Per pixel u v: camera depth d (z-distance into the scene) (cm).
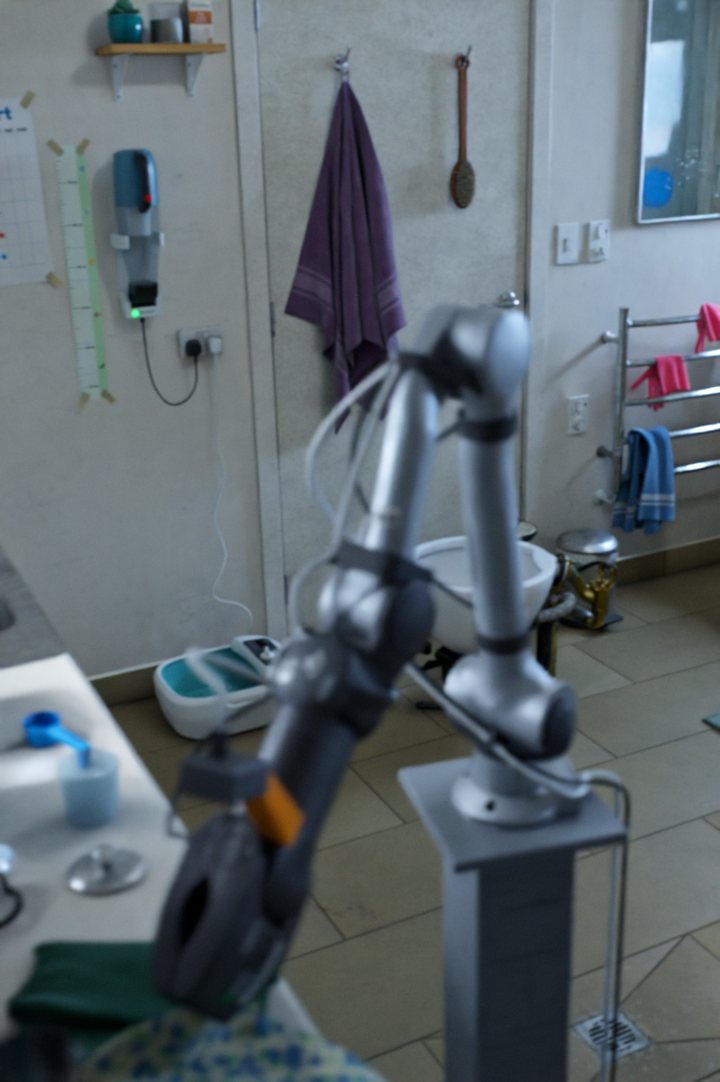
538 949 116.2
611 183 358.0
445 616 299.5
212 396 321.2
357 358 329.8
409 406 90.8
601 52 343.5
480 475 99.1
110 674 331.2
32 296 292.8
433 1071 204.4
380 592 90.6
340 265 319.0
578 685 337.8
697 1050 207.1
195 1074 84.4
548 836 109.6
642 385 385.8
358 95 315.3
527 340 95.3
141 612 330.5
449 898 121.5
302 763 85.5
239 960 80.0
